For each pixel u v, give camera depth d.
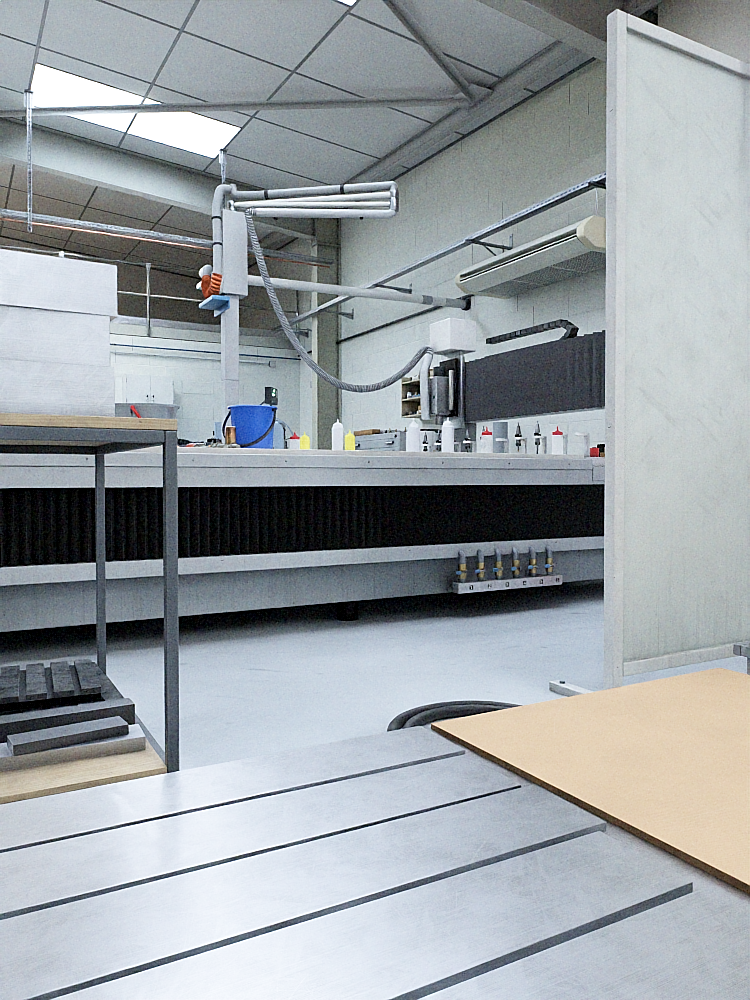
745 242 2.439
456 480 3.650
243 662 2.773
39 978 0.722
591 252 6.290
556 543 3.972
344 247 11.289
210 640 3.148
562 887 0.883
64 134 9.525
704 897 0.861
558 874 0.912
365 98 7.803
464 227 8.622
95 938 0.785
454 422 5.916
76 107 8.586
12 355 1.220
